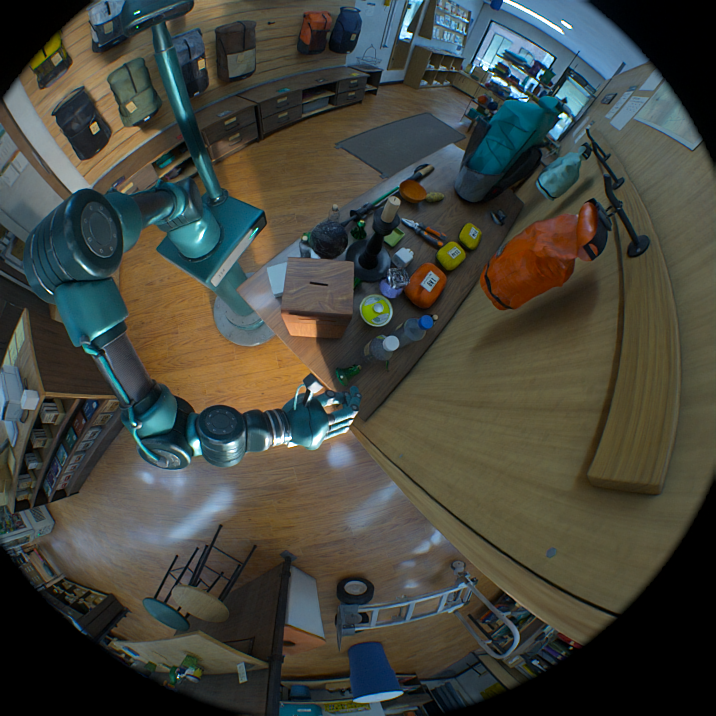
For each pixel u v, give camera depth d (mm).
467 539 123
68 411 577
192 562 908
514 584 57
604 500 55
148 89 749
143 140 1199
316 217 1687
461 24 1528
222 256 673
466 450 233
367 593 845
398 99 2484
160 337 1330
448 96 2869
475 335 487
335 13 1054
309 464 1252
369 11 1140
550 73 986
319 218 1688
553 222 219
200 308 1416
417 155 2058
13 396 282
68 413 575
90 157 808
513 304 305
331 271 516
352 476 1257
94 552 631
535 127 475
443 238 839
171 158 1393
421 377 587
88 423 754
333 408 1343
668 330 56
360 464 1282
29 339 428
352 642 751
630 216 136
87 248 136
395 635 795
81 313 146
